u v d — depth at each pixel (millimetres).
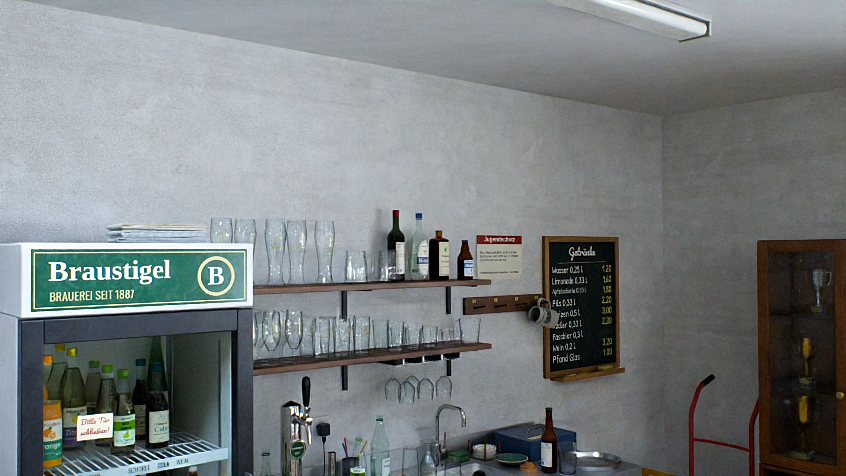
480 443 3630
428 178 3479
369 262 3269
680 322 4507
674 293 4539
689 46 3040
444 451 3397
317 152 3119
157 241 2157
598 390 4204
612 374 4283
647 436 4475
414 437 3405
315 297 3102
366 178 3267
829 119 3864
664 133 4597
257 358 2938
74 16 2546
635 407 4409
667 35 2637
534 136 3920
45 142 2484
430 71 3436
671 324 4553
